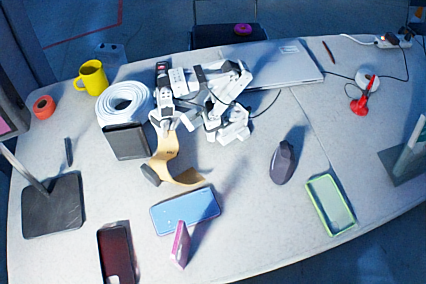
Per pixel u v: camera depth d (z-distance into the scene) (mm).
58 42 2313
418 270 1120
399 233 1265
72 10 2705
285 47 943
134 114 722
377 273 1151
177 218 608
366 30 2420
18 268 516
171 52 2117
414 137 552
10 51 867
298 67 881
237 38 1465
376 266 1174
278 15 2470
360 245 1251
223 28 1524
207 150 723
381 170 680
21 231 575
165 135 651
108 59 1616
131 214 622
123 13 2540
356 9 2690
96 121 781
